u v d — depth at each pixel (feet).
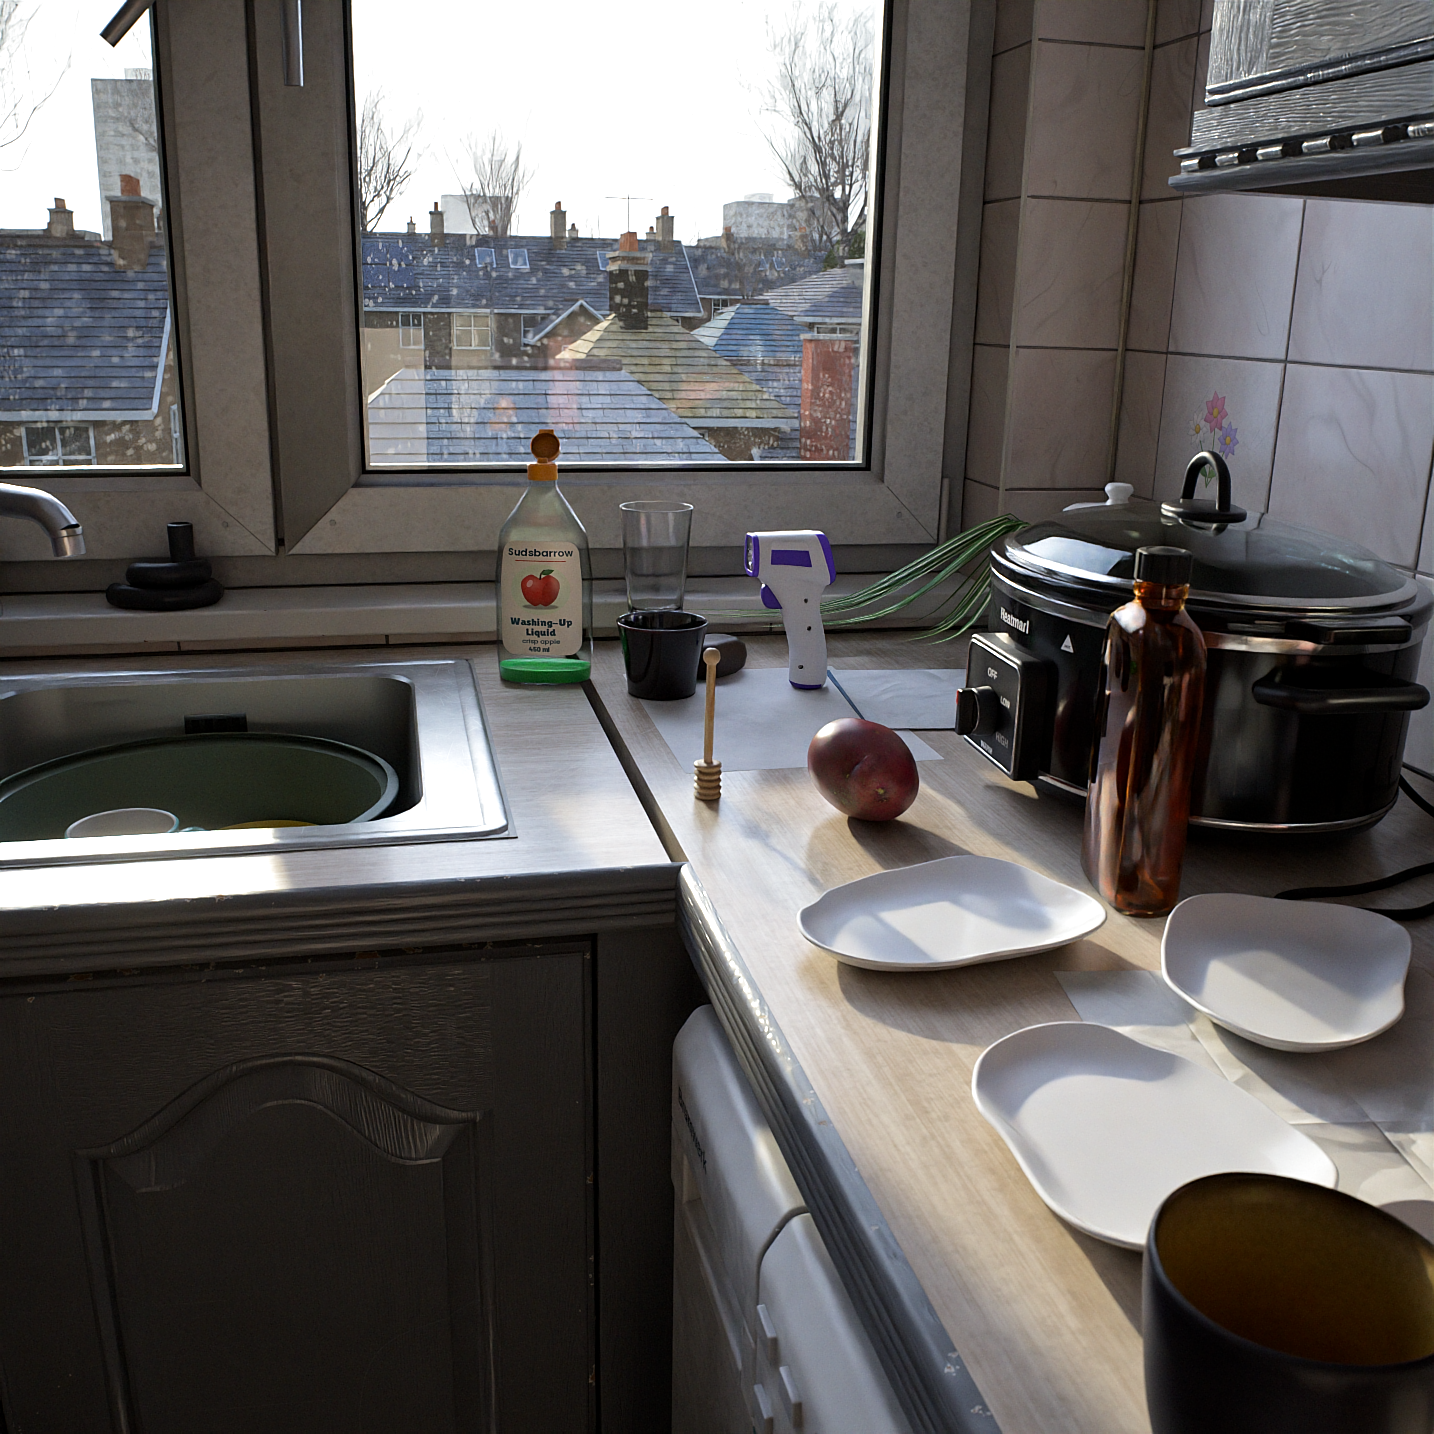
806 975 2.413
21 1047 2.694
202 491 4.579
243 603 4.541
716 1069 2.521
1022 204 4.674
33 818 3.715
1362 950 2.468
